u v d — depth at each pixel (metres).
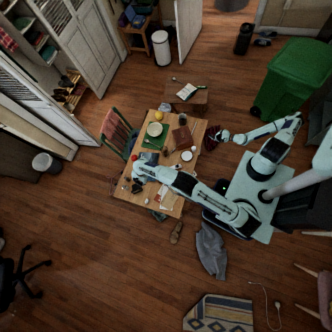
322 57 1.636
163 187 1.492
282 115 2.135
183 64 2.958
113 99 2.913
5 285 1.655
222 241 1.910
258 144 2.275
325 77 1.611
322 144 0.489
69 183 2.480
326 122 1.874
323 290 1.343
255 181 1.124
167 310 1.794
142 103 2.794
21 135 2.001
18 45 2.061
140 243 2.061
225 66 2.810
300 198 0.843
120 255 2.047
